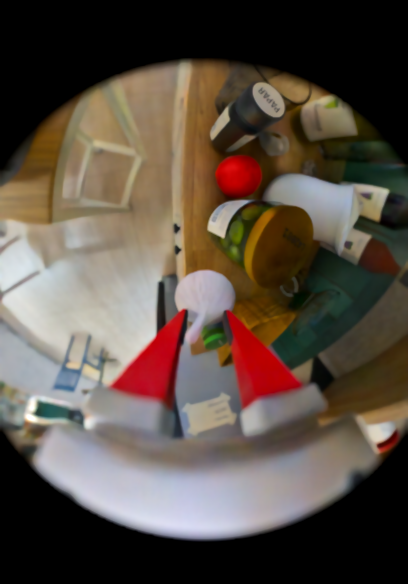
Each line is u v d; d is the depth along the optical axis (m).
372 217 0.080
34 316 0.741
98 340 1.424
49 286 0.688
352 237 0.127
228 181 0.106
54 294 0.760
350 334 0.215
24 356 0.690
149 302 1.277
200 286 0.092
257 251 0.078
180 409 0.347
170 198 0.694
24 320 0.673
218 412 0.344
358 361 0.177
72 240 0.594
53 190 0.084
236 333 0.070
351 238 0.130
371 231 0.119
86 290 0.909
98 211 0.297
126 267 0.937
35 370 0.823
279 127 0.066
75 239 0.602
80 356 1.557
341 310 0.245
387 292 0.110
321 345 0.310
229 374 0.469
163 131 0.339
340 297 0.246
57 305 0.842
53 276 0.663
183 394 0.394
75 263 0.713
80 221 0.543
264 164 0.117
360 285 0.181
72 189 0.371
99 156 0.315
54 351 1.246
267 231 0.069
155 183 0.589
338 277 0.244
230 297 0.100
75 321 1.071
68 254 0.638
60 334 1.090
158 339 0.062
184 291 0.097
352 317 0.206
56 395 1.048
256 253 0.079
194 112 0.051
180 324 0.076
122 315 1.273
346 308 0.228
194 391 0.407
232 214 0.097
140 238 0.824
